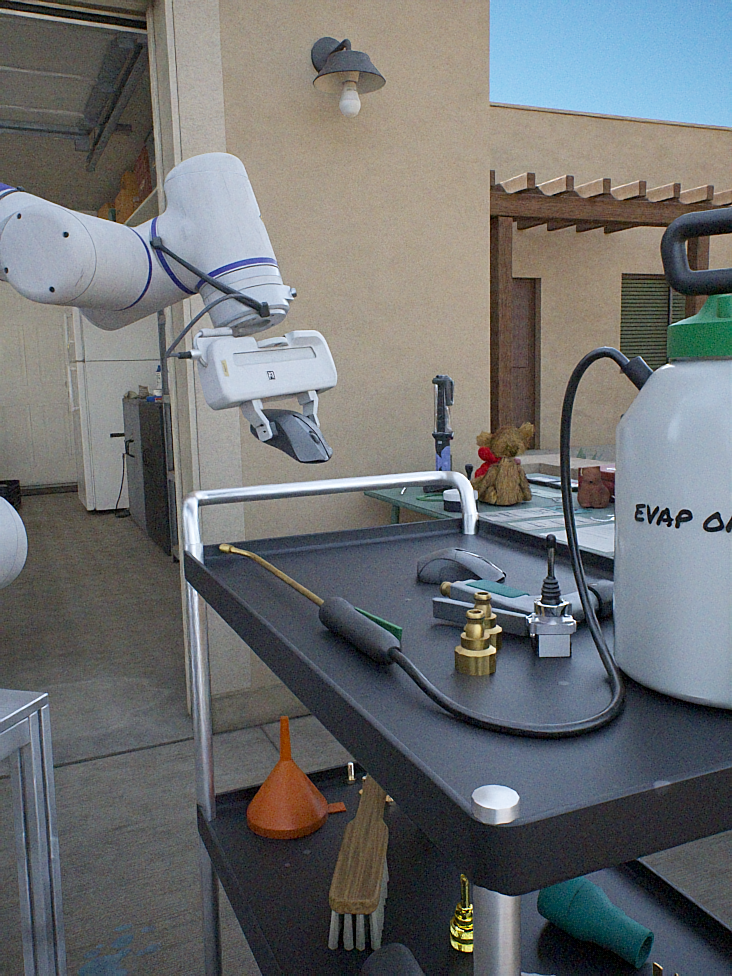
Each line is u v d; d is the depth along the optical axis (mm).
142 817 2118
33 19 2731
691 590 605
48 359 8181
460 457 2828
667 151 10678
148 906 1772
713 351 610
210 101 2364
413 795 502
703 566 597
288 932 918
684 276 655
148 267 978
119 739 2565
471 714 598
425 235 2682
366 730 563
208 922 1163
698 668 610
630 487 641
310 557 1133
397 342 2686
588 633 792
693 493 595
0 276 921
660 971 738
